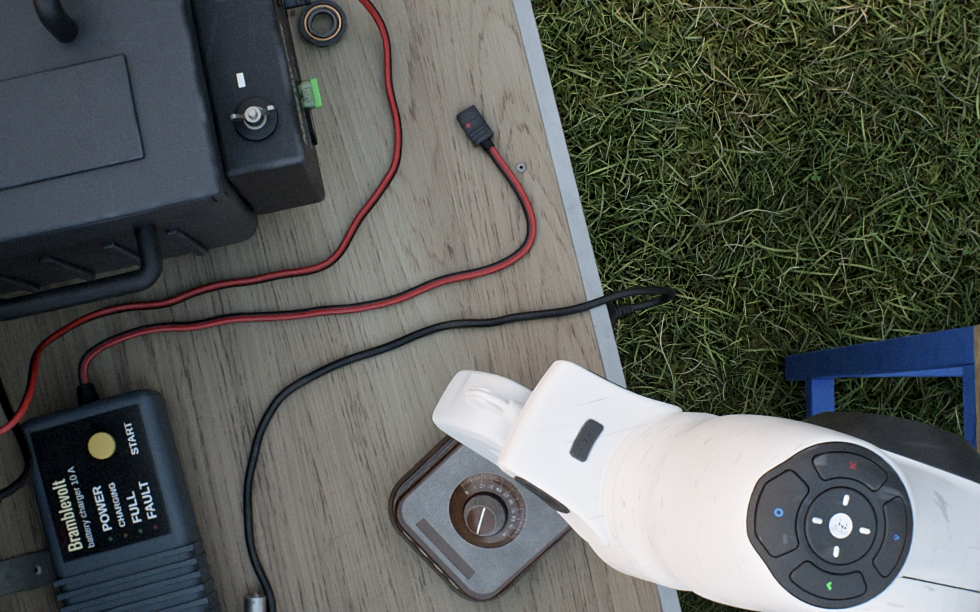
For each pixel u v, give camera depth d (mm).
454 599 949
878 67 1764
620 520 645
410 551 950
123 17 733
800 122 1748
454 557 916
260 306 958
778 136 1742
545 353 967
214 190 728
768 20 1761
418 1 982
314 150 907
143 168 727
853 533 547
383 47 965
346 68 975
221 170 748
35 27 729
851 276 1733
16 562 931
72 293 782
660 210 1724
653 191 1734
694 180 1733
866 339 1734
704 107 1746
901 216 1744
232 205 822
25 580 931
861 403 1727
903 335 1737
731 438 582
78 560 886
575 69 1731
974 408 1100
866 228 1746
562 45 1743
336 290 962
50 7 692
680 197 1735
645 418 674
